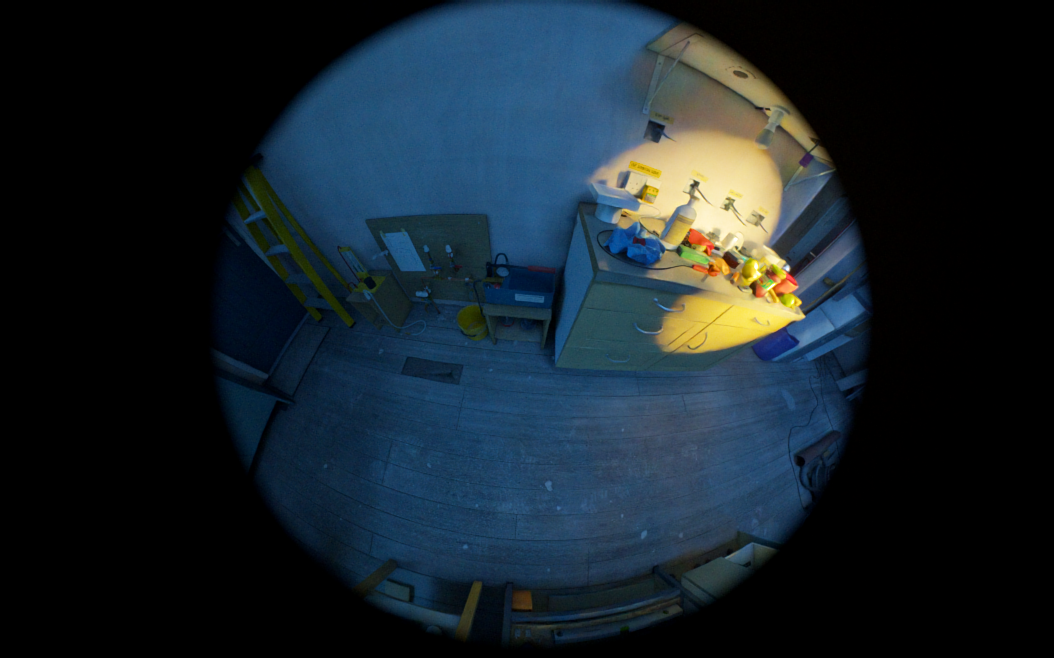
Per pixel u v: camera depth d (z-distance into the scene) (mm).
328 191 598
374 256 903
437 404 1005
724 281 507
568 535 658
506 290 897
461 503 710
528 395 1103
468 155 580
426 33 219
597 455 919
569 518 712
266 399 580
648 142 496
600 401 1113
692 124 403
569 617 307
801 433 895
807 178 334
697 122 392
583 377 1202
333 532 444
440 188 686
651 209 717
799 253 1973
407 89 351
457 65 317
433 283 1183
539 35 258
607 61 305
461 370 1152
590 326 691
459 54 290
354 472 676
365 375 1025
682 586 346
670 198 657
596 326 698
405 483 716
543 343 1223
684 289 467
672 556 547
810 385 1212
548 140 538
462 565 518
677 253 551
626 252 507
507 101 427
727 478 785
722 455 883
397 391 1008
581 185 674
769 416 1030
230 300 525
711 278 501
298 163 437
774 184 456
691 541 584
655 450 934
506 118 475
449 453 857
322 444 705
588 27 229
